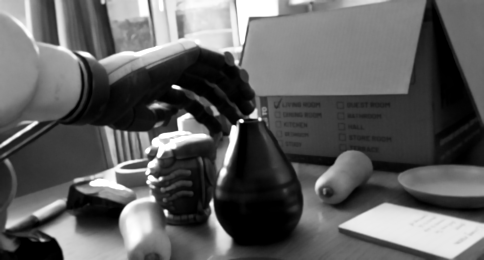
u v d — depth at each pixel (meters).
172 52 0.478
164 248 0.528
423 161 0.800
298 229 0.626
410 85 0.788
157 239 0.530
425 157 0.796
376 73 0.757
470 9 0.868
